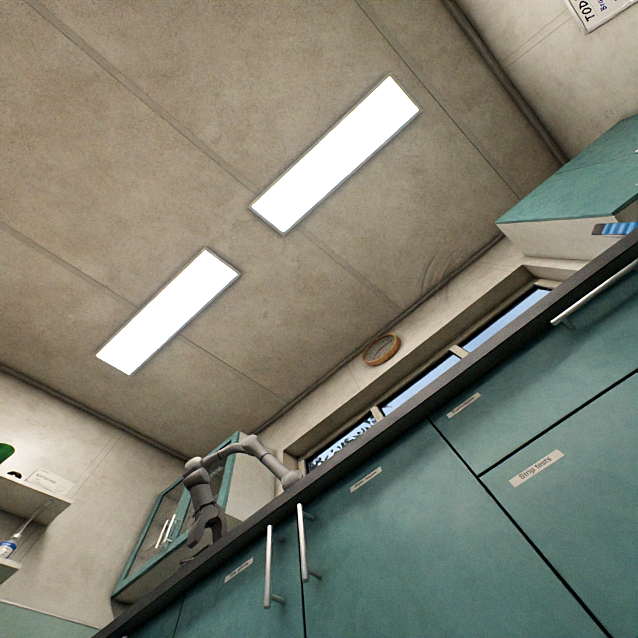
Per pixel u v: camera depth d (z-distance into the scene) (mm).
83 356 2346
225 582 758
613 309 591
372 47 1874
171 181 2010
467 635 396
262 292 2317
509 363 666
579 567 372
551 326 662
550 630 353
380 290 2400
